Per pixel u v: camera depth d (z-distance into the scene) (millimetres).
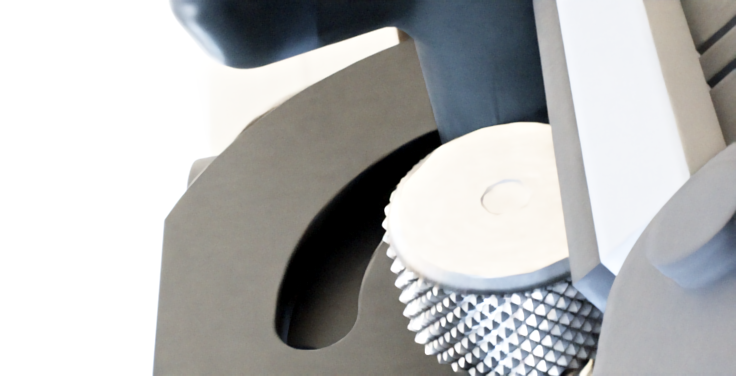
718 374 69
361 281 141
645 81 94
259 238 139
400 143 143
